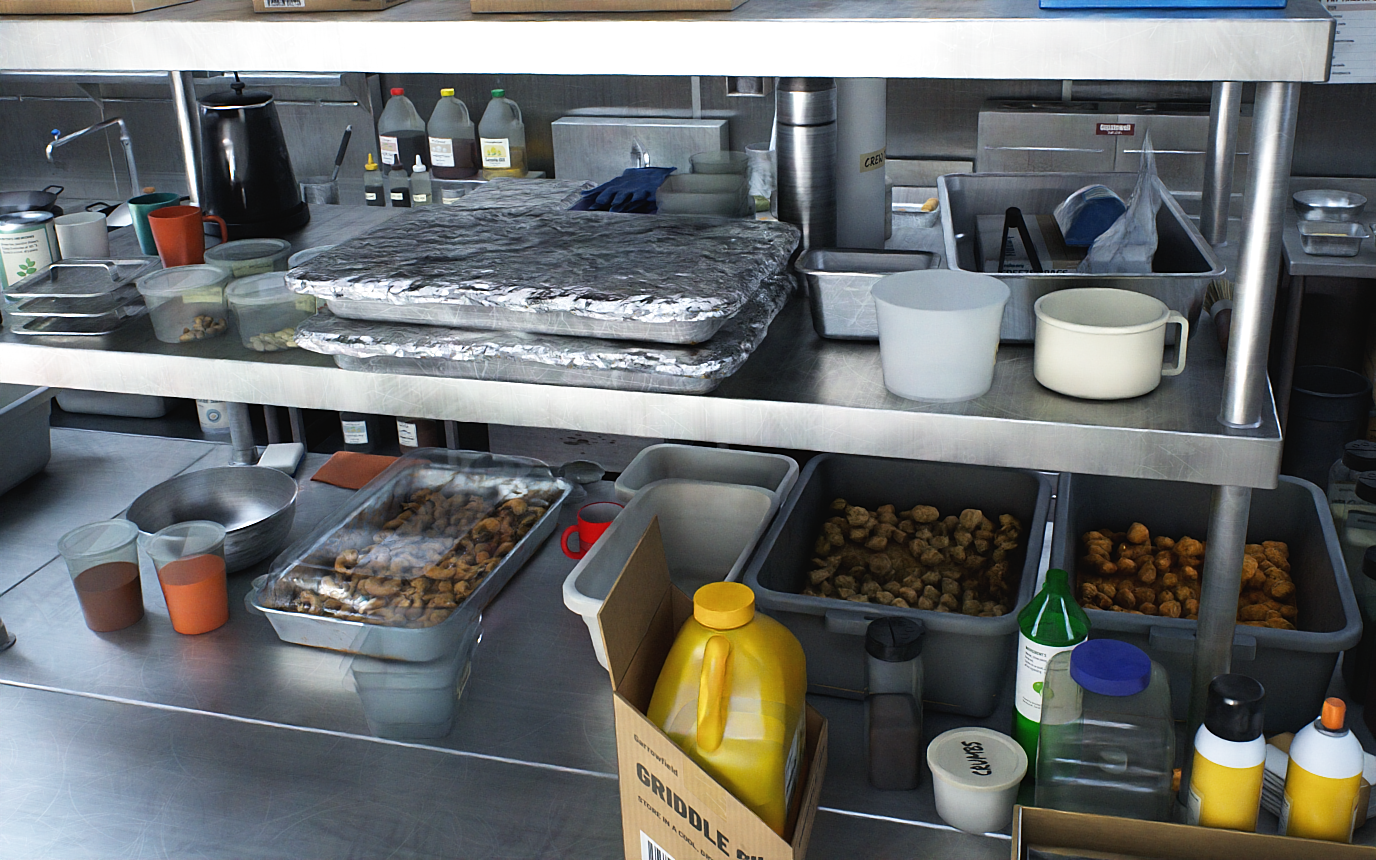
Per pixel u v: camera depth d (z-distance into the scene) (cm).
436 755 186.0
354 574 226.2
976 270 201.9
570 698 197.2
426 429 460.7
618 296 153.2
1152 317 160.5
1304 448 415.1
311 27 157.9
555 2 154.8
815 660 191.9
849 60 142.4
